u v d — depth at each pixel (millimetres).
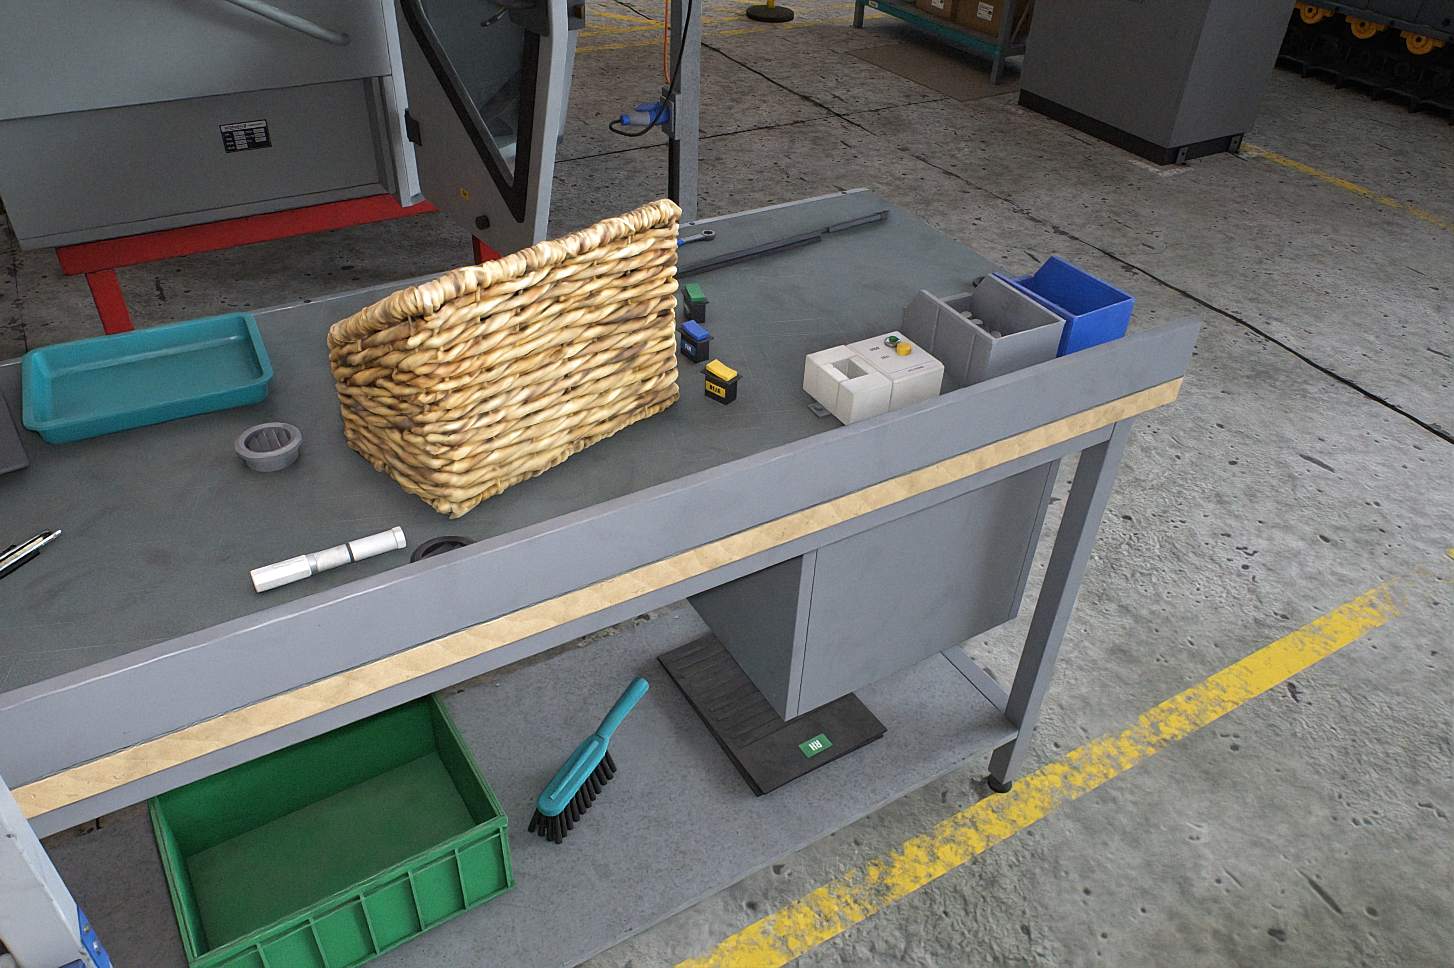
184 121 2565
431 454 1052
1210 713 2093
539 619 1021
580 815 1639
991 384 1203
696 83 3270
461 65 3223
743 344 1412
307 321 1412
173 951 1441
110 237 2765
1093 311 1345
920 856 1811
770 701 1552
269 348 1354
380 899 1387
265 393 1252
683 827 1629
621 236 1085
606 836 1611
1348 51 5557
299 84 2541
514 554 959
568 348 1109
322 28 2449
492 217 2501
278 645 879
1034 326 1367
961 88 5274
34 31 2224
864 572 1430
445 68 2418
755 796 1680
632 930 1496
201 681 859
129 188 2582
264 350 1282
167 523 1076
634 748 1745
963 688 1879
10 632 949
